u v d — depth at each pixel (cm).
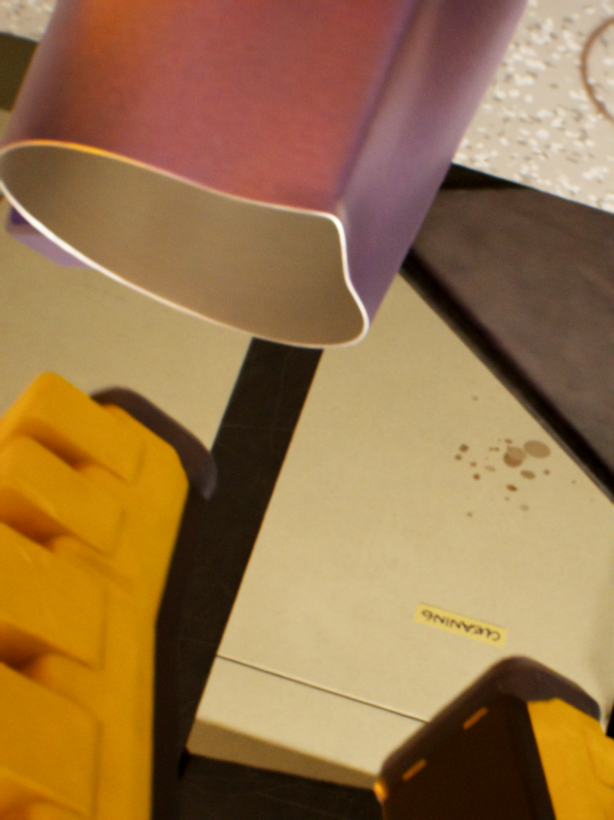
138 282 33.6
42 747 11.1
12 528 13.0
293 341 33.1
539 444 207.0
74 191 32.8
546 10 38.1
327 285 33.4
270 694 194.1
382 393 206.6
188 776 84.5
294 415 90.9
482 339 111.9
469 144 44.4
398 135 28.7
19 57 222.1
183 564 14.2
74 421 14.0
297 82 27.3
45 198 32.1
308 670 195.4
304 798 80.8
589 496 205.7
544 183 45.2
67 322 204.6
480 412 207.3
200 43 27.2
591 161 43.5
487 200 95.7
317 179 26.9
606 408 117.2
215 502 90.8
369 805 79.0
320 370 206.6
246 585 197.6
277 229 34.5
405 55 28.2
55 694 11.6
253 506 89.5
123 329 205.2
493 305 107.7
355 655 196.6
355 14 27.8
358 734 193.9
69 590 12.5
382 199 28.8
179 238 34.2
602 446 123.5
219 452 92.2
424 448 205.1
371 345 208.3
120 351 204.3
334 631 197.2
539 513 204.4
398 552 200.9
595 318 105.4
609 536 204.5
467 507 203.5
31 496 12.9
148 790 11.9
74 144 27.1
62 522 13.0
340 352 207.6
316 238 34.2
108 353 204.1
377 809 78.7
